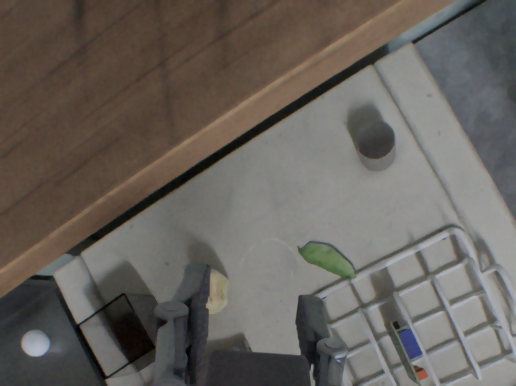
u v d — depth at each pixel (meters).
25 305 0.855
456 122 0.600
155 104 0.191
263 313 0.661
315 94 0.733
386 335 0.623
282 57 0.180
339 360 0.242
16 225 0.206
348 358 0.642
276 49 0.180
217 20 0.184
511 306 0.601
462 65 0.695
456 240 0.608
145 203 0.792
